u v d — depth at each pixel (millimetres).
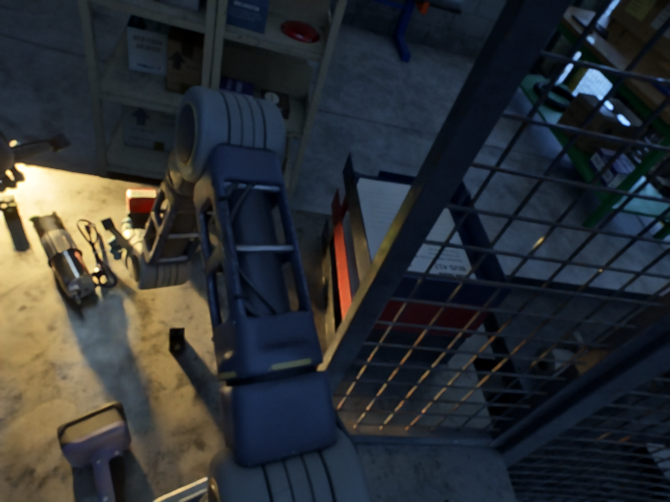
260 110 483
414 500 791
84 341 818
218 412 798
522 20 305
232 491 340
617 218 3607
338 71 4016
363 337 574
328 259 1052
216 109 450
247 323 385
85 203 1028
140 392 785
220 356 411
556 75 349
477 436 870
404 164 3295
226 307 945
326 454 378
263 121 483
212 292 441
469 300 841
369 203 967
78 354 800
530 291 1627
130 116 2304
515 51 320
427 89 4284
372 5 4709
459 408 938
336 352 596
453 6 4784
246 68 2302
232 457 368
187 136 465
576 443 1887
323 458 376
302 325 410
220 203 427
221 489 346
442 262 903
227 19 1897
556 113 4143
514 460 922
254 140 470
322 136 3243
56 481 678
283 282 438
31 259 899
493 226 3074
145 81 2168
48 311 838
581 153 3706
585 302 1672
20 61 2842
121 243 764
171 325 884
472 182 3384
